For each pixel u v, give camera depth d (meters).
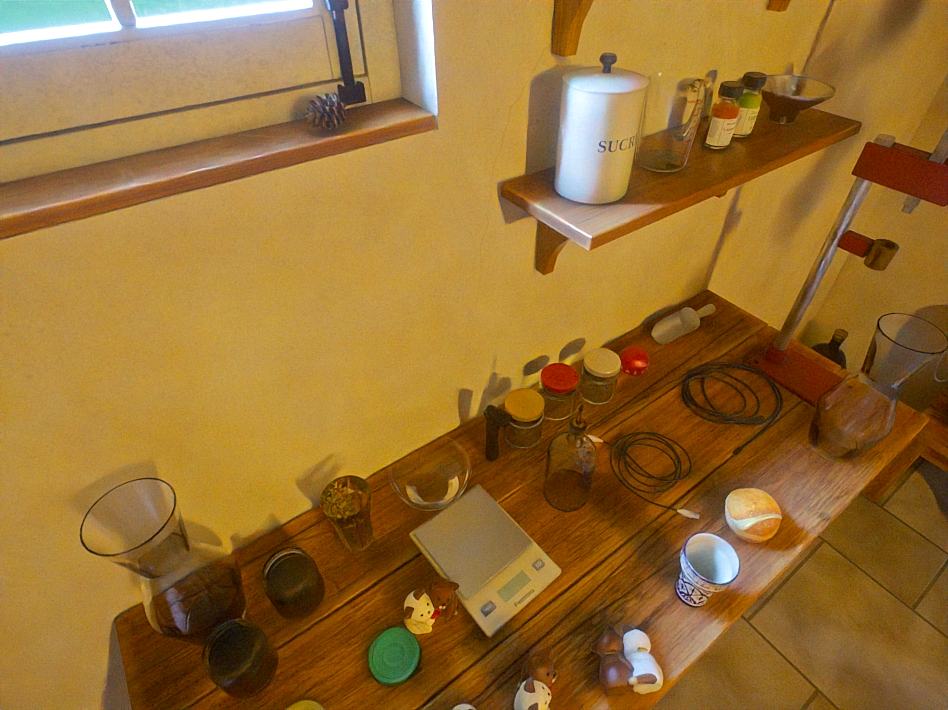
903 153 0.885
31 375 0.573
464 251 0.855
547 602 0.855
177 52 0.568
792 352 1.276
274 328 0.722
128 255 0.564
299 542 0.928
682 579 0.824
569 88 0.681
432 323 0.904
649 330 1.354
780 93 1.021
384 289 0.800
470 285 0.908
